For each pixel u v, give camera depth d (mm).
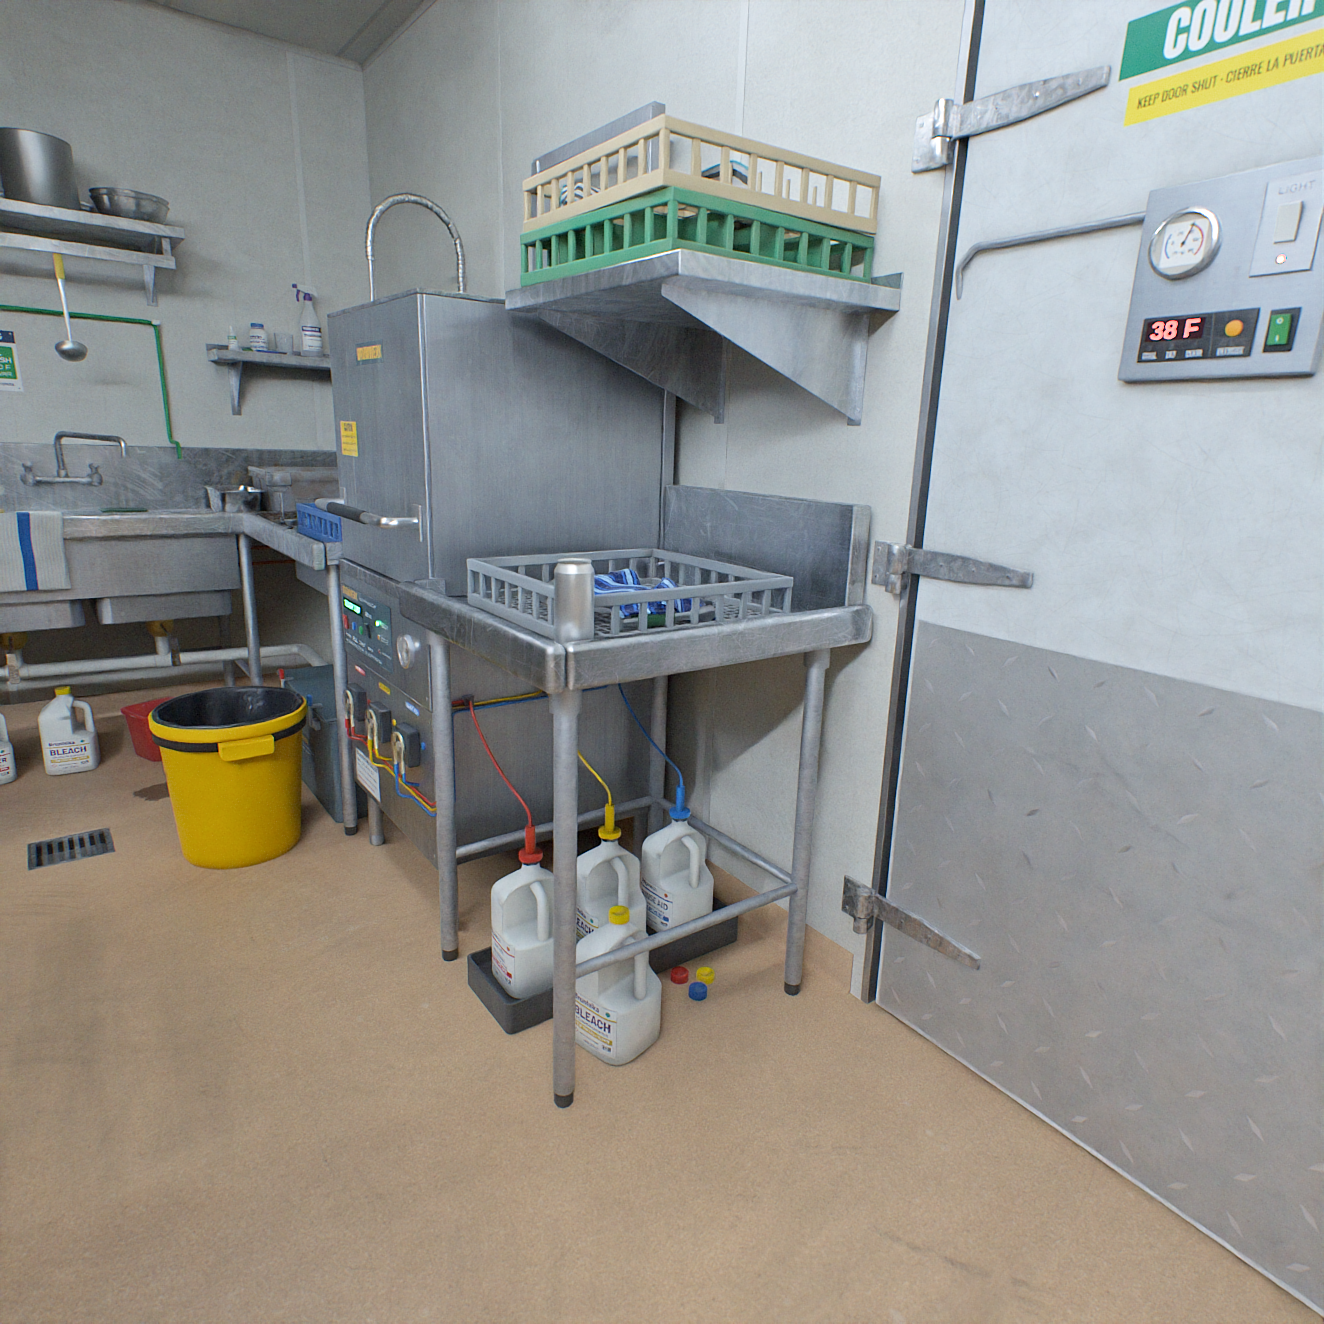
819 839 2020
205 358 3603
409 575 2015
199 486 3628
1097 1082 1528
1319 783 1205
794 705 2032
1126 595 1382
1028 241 1444
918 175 1597
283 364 3616
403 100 3415
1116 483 1374
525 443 1977
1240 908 1306
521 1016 1826
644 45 2186
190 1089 1661
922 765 1747
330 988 1959
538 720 2158
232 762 2365
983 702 1615
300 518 2998
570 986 1572
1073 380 1410
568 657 1361
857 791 1903
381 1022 1853
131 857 2514
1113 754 1429
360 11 3250
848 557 1749
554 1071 1621
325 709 2740
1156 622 1351
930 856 1760
